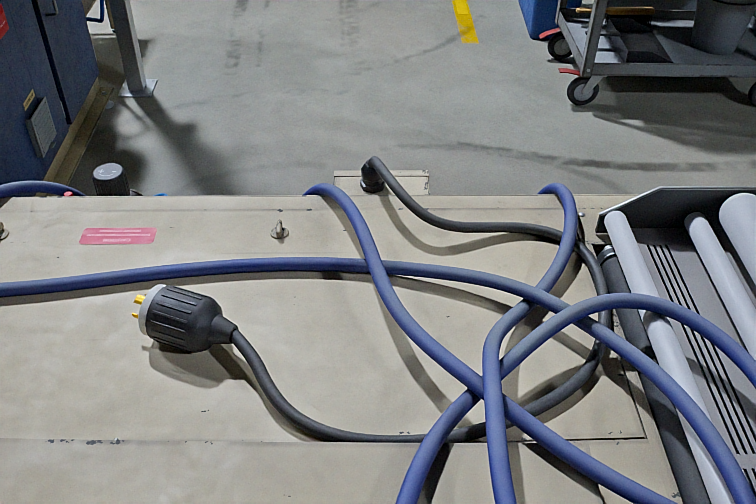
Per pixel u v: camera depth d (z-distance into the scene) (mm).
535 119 2842
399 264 830
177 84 2992
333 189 918
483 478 612
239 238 889
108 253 865
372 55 3204
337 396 719
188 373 736
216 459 621
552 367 751
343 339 774
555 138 2746
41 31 2305
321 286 831
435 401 717
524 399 720
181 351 757
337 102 2907
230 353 756
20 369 735
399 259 867
